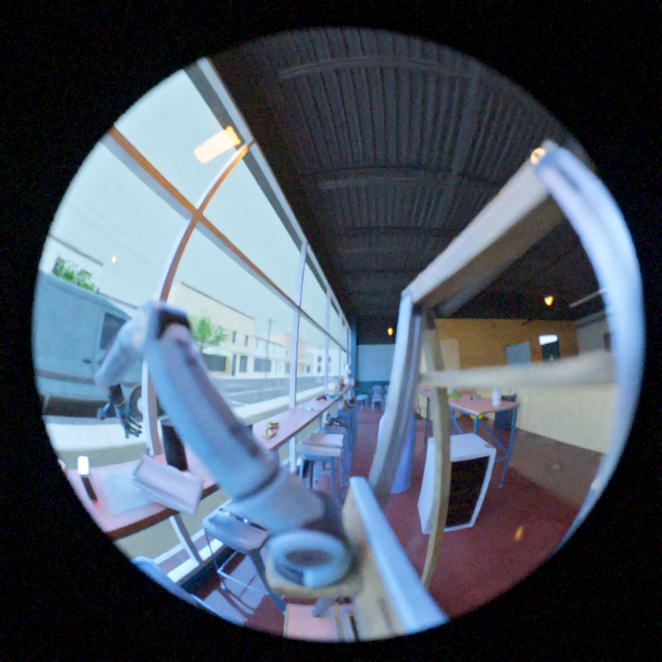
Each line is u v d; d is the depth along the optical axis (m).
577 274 2.267
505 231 0.140
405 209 2.586
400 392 0.367
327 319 3.997
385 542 0.144
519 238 0.140
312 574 0.100
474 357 4.745
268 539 0.129
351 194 2.382
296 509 0.160
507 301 4.817
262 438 0.930
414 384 0.373
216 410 0.186
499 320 4.771
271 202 1.750
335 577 0.103
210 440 0.162
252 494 0.151
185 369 0.189
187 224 0.627
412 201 2.380
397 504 1.308
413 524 0.954
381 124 1.135
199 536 0.466
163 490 0.211
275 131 1.118
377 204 2.557
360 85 0.640
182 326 0.235
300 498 0.175
